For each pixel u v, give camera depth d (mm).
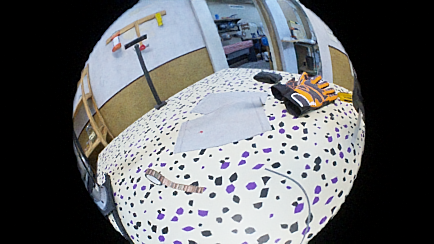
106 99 698
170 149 357
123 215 190
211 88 631
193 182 254
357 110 124
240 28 3934
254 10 4033
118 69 697
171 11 757
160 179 246
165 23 790
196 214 194
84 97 367
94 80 556
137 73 820
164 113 564
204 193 227
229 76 710
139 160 353
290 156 235
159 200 230
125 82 776
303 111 313
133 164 345
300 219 128
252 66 3896
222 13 3268
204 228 168
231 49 3481
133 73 798
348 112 242
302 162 213
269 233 132
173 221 186
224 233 154
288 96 312
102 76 609
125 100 818
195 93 639
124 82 770
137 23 581
